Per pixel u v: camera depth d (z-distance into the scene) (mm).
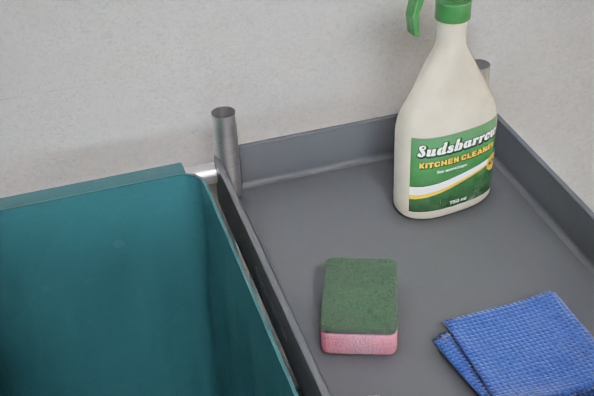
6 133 1031
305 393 805
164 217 1017
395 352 845
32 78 1004
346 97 1122
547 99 1203
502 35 1133
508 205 1012
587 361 806
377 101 1136
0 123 1022
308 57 1079
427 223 992
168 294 1071
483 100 947
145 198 999
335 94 1115
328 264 894
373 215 1006
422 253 953
